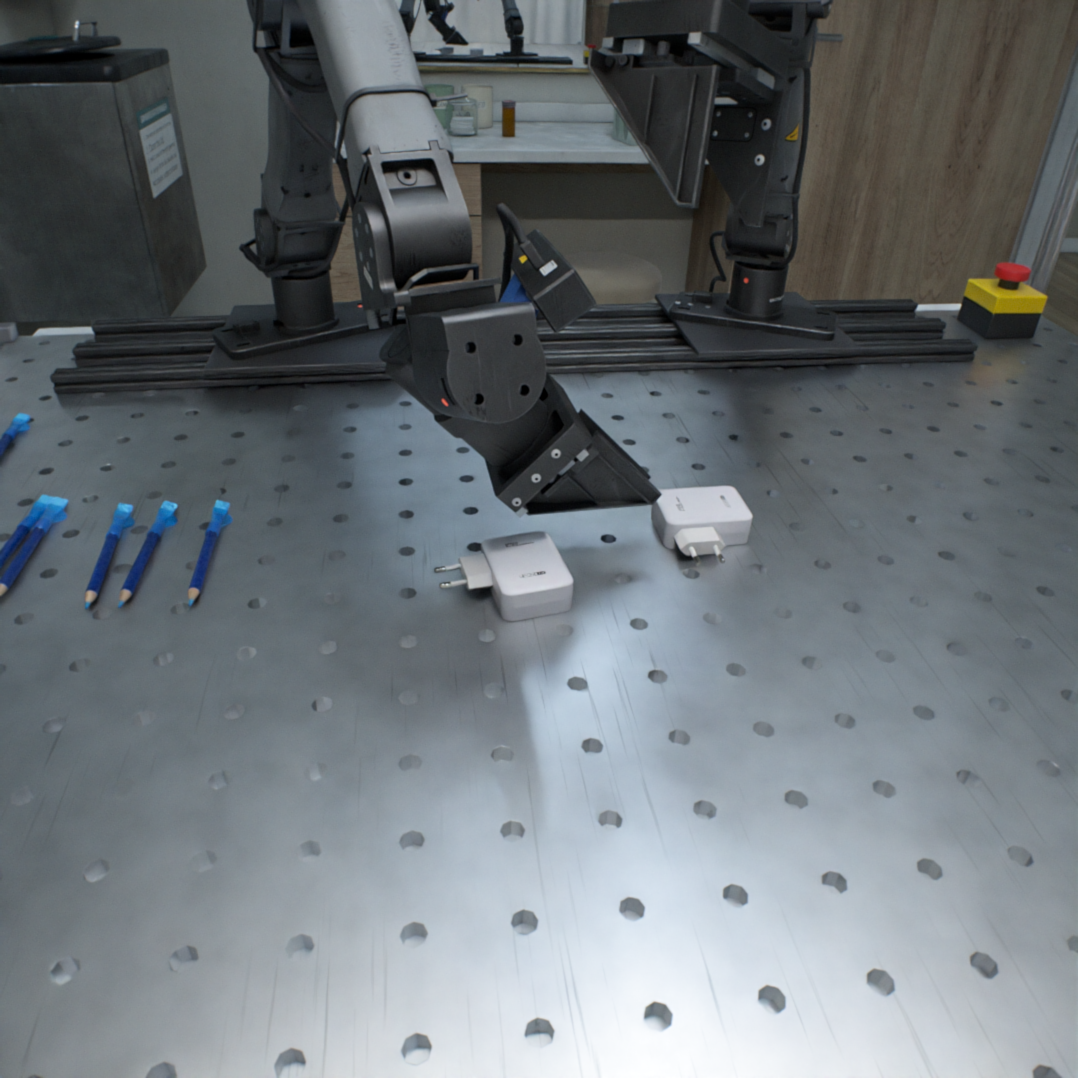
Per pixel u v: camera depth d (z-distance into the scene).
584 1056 0.337
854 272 2.569
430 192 0.499
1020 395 0.887
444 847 0.418
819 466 0.746
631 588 0.594
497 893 0.397
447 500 0.684
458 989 0.359
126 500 0.672
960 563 0.629
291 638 0.542
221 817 0.428
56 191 1.687
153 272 1.803
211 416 0.797
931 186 2.455
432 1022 0.347
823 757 0.471
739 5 0.466
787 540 0.649
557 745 0.474
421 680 0.514
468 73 2.309
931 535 0.660
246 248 0.851
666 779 0.456
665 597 0.587
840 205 2.440
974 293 1.036
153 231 1.772
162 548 0.619
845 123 2.307
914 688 0.518
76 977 0.357
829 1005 0.356
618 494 0.608
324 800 0.439
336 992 0.356
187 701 0.494
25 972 0.357
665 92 0.460
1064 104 2.414
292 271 0.846
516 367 0.471
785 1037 0.345
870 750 0.476
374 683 0.511
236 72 2.242
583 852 0.417
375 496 0.686
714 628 0.561
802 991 0.361
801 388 0.884
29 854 0.406
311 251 0.824
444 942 0.376
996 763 0.469
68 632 0.540
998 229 2.571
